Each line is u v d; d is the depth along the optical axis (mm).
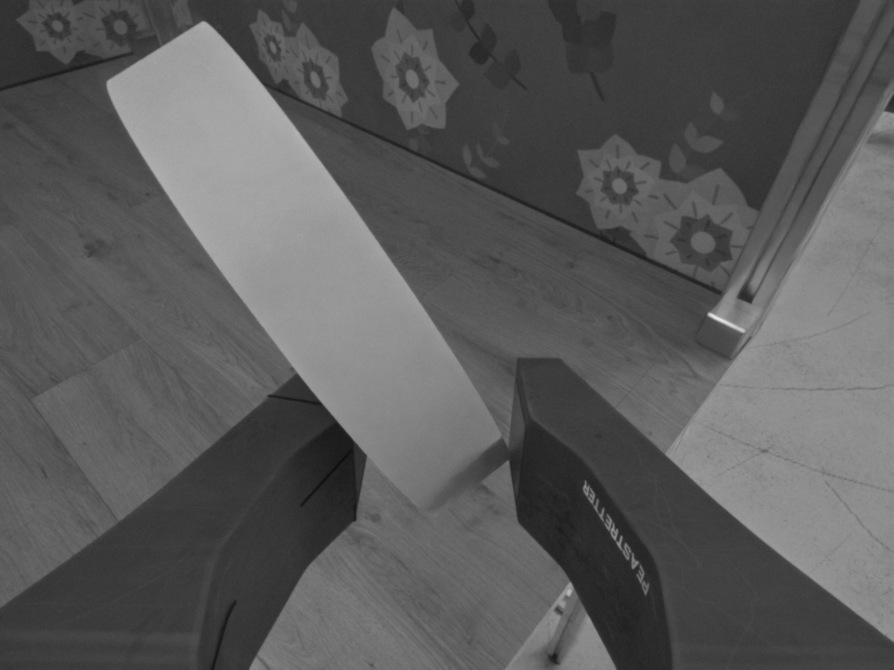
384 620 263
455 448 93
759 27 320
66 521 297
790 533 1123
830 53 304
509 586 274
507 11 422
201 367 373
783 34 314
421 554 285
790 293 1638
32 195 522
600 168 438
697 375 369
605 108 409
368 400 80
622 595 81
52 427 339
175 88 82
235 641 77
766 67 328
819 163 315
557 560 101
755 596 67
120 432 336
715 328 374
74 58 730
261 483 82
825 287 1657
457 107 506
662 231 430
